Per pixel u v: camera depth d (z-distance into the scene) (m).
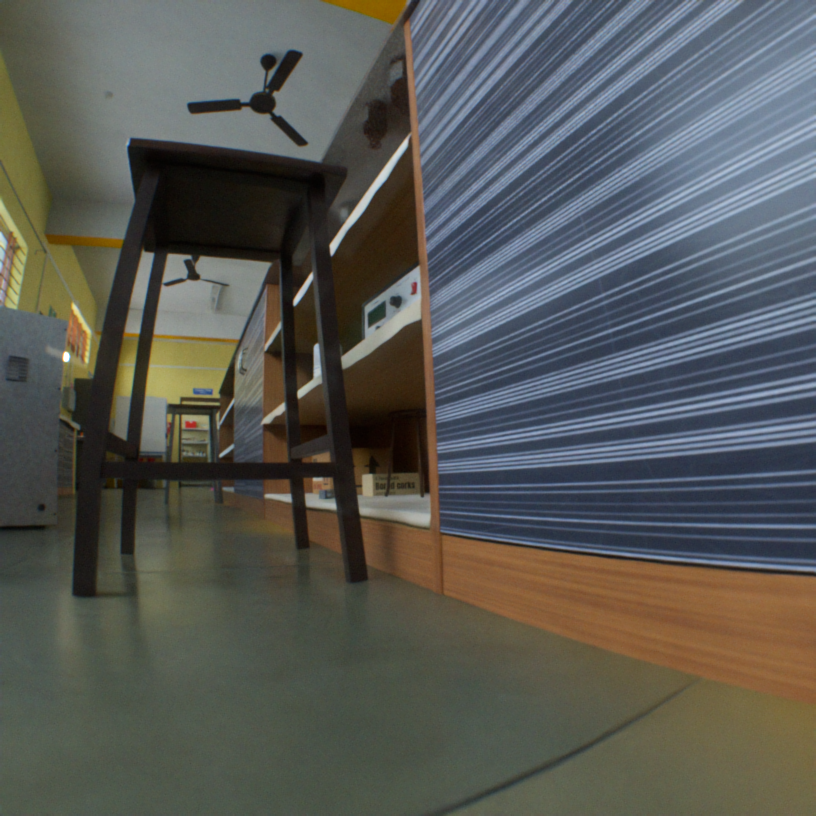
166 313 8.536
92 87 3.093
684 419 0.256
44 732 0.178
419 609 0.453
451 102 0.510
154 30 2.685
